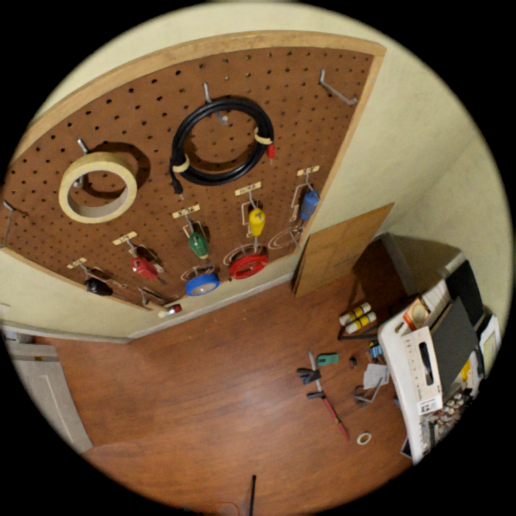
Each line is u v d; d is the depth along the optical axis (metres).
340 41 0.170
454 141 0.559
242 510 0.998
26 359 0.961
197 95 0.211
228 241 0.624
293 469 1.162
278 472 1.155
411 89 0.292
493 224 0.651
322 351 1.459
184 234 0.495
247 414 1.324
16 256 0.251
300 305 1.558
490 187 0.600
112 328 1.039
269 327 1.513
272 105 0.265
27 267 0.324
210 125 0.263
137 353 1.437
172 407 1.324
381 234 1.587
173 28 0.128
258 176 0.412
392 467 1.078
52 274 0.364
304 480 1.117
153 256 0.522
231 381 1.399
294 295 1.579
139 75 0.152
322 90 0.257
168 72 0.167
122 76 0.142
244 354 1.457
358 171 0.572
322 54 0.194
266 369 1.426
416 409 0.668
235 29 0.153
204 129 0.266
